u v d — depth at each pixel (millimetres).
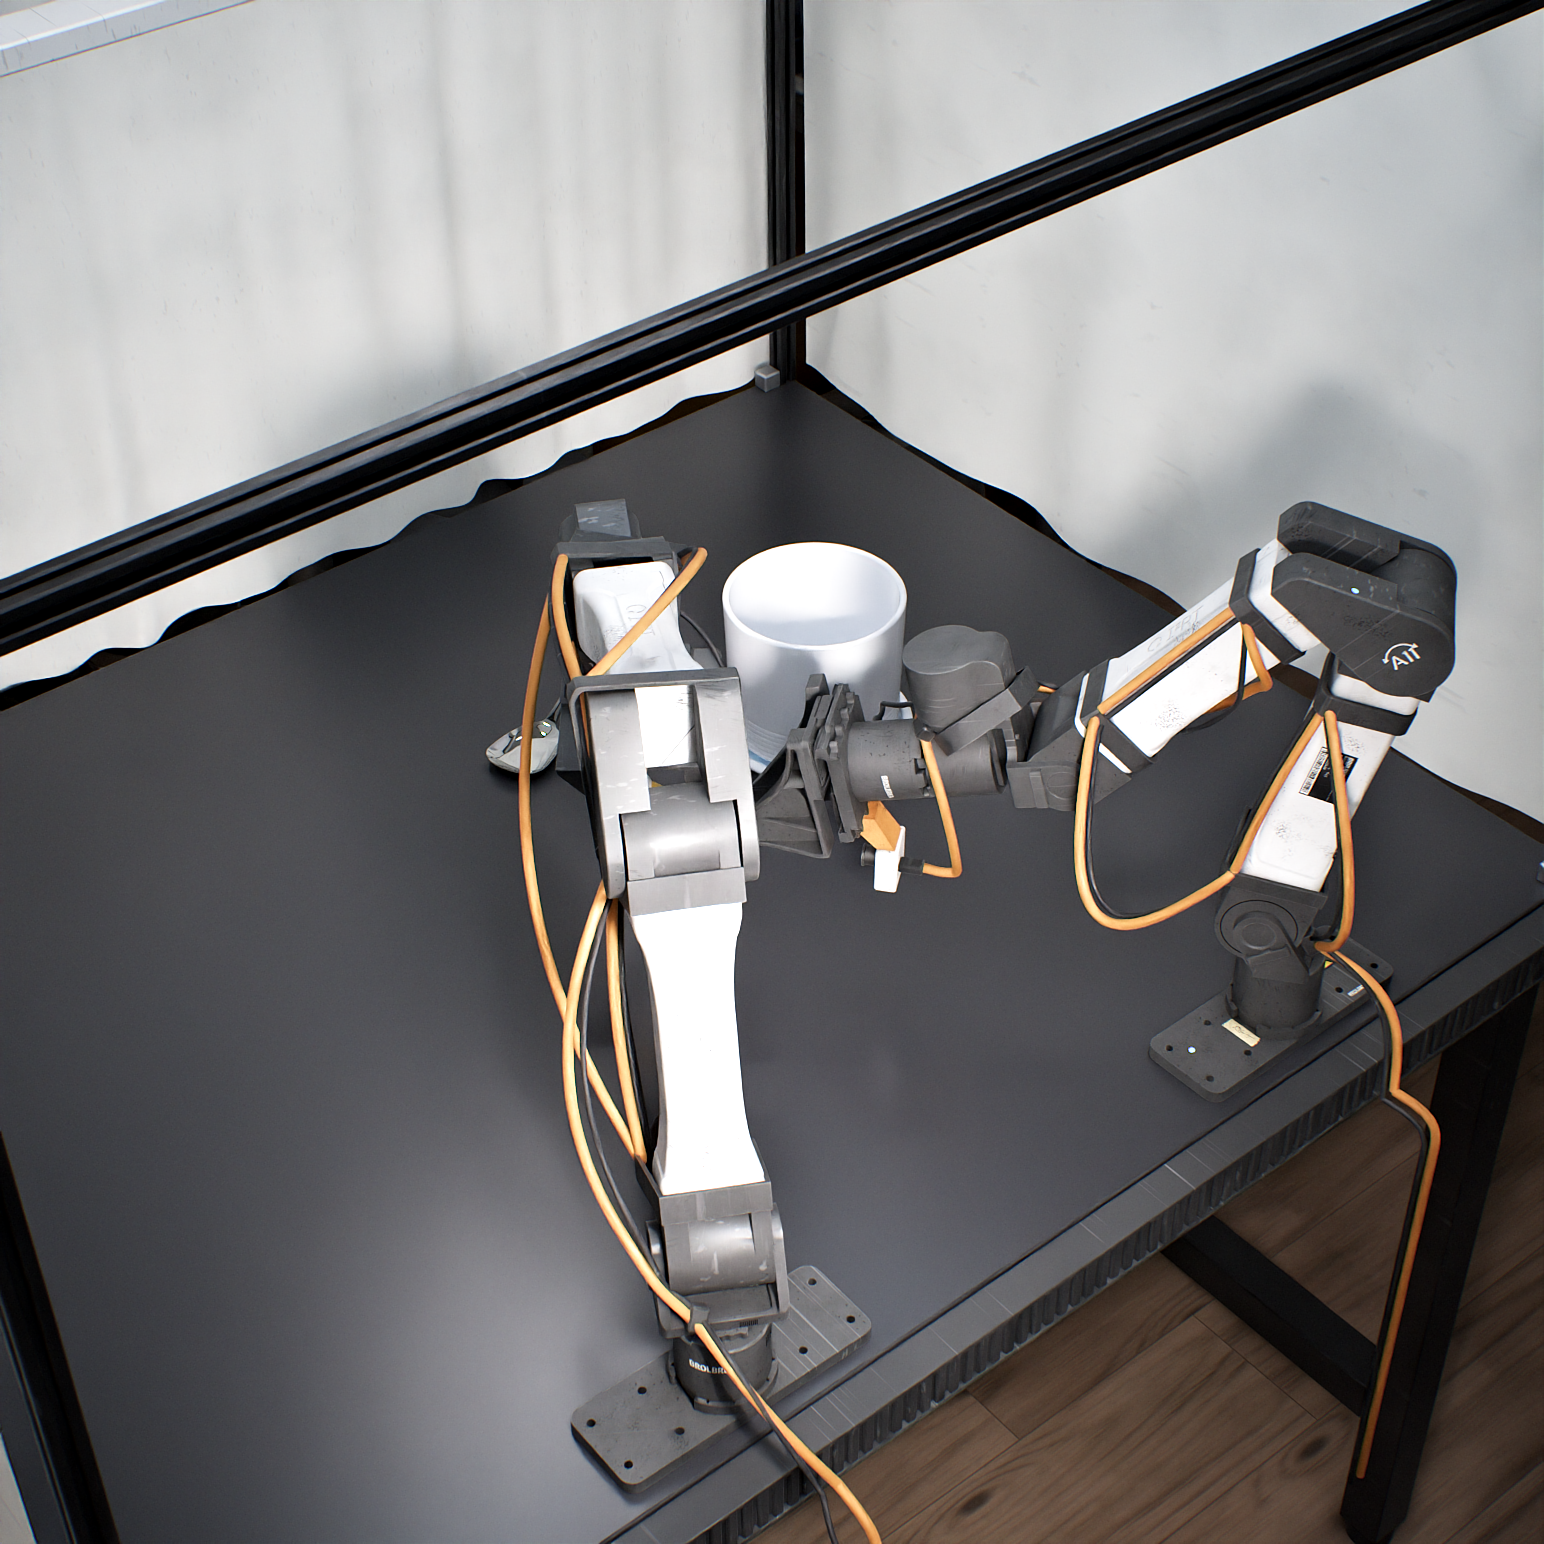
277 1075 1879
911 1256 1741
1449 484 1986
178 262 2121
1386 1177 2963
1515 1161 2979
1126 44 2070
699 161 2442
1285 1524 2609
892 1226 1762
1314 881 1784
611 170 2369
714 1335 1579
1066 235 2237
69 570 979
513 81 2249
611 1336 1693
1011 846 2064
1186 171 2084
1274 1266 2579
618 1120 1627
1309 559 1631
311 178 2163
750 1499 1599
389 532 2406
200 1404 1655
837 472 2489
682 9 2342
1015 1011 1920
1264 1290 2556
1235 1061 1863
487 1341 1691
